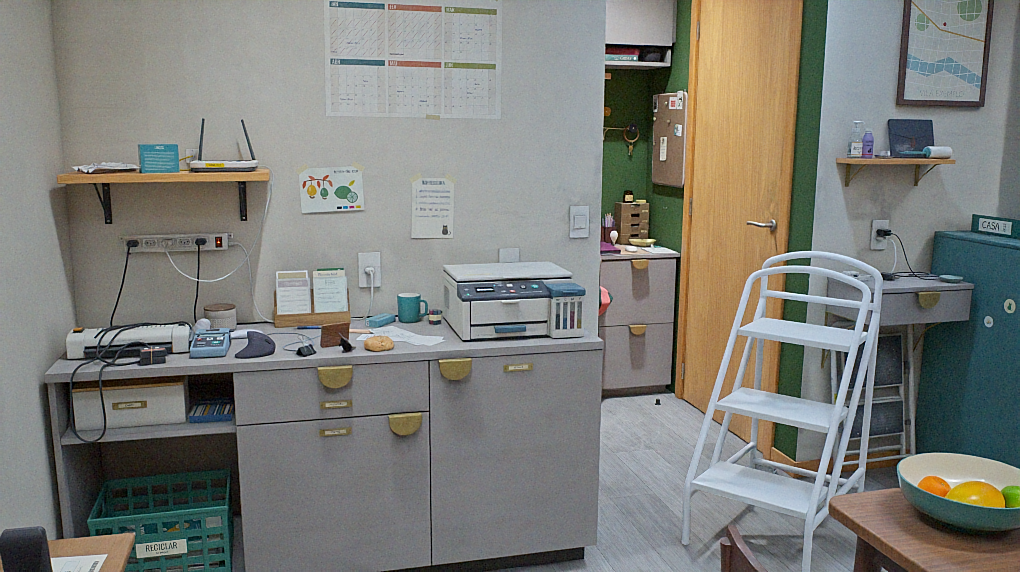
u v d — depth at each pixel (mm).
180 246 2742
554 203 3063
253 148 2771
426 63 2859
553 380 2645
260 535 2501
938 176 3455
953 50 3353
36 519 2203
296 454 2483
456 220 2985
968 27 3351
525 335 2677
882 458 3497
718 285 4122
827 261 3394
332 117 2816
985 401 3250
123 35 2613
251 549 2501
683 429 4103
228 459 2915
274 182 2807
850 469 3597
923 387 3578
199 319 2826
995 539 1443
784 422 2857
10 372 2055
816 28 3269
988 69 3424
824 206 3345
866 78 3289
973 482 1487
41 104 2411
